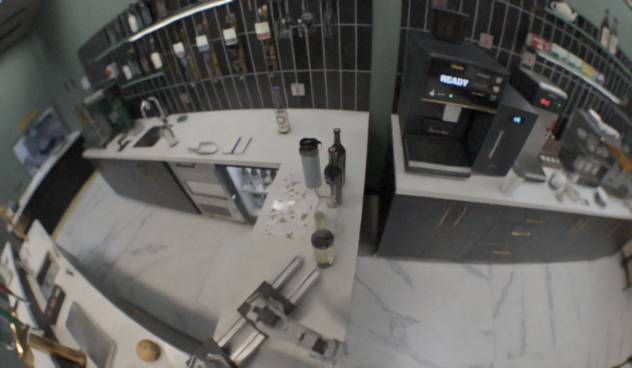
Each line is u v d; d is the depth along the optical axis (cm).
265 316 43.2
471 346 113.1
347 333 135.0
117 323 61.1
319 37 115.7
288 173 113.6
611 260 104.9
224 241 191.2
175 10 104.9
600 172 77.4
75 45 115.3
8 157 104.3
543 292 121.9
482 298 135.4
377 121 153.8
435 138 111.3
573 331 84.7
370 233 187.3
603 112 73.5
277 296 68.8
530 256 130.2
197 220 208.7
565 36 59.4
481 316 126.2
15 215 113.8
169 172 155.2
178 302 151.7
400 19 97.9
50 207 184.6
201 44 115.8
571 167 91.6
